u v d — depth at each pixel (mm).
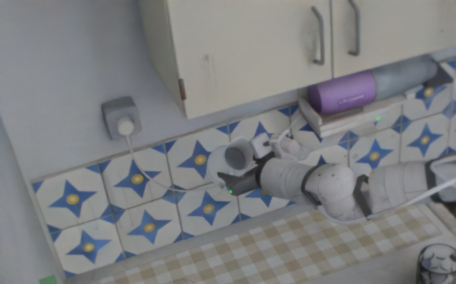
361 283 1623
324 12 1235
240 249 1751
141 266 1743
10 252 897
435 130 1873
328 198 1138
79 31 1371
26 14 1311
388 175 1091
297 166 1230
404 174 1075
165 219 1733
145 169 1620
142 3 1334
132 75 1474
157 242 1770
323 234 1760
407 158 1901
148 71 1481
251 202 1799
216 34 1188
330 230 1768
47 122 1469
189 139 1613
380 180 1096
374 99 1602
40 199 1568
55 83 1422
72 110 1474
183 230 1774
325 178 1133
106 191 1626
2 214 939
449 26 1351
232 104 1288
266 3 1184
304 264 1687
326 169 1149
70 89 1442
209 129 1617
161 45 1278
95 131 1525
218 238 1792
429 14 1317
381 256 1681
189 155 1641
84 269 1738
